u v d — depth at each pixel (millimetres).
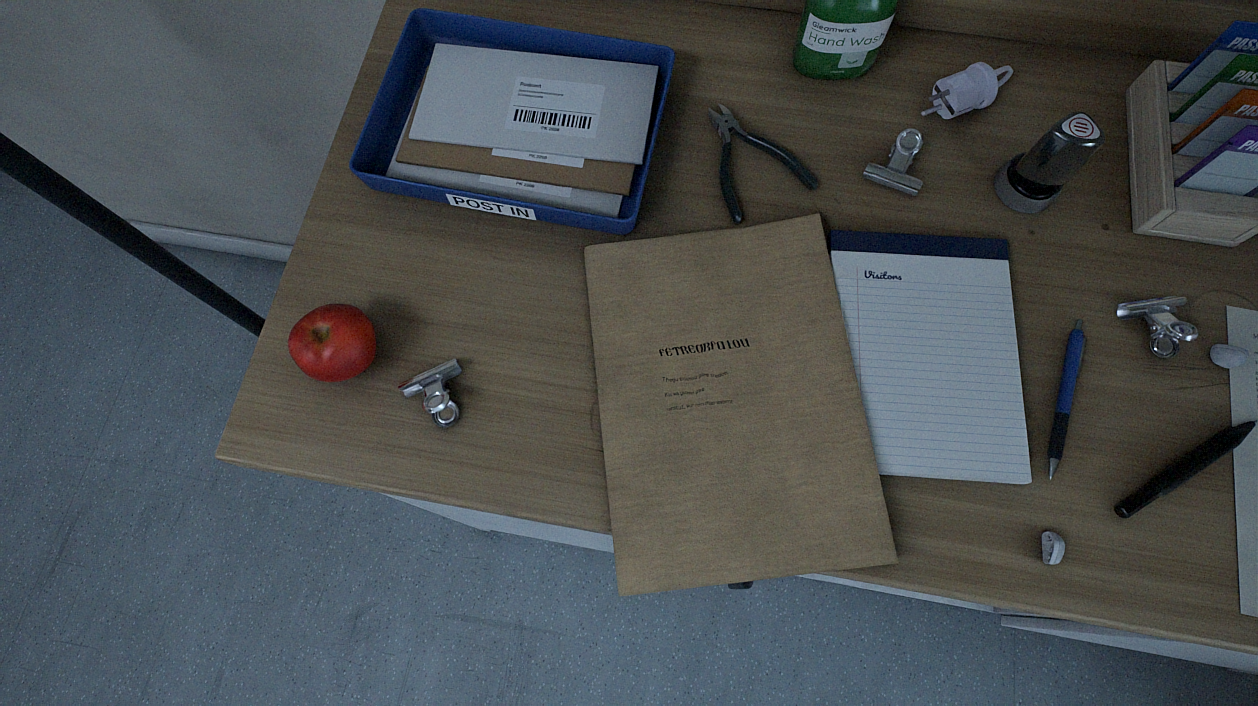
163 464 1462
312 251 596
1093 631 972
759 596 1350
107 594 1380
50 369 1536
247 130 1108
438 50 643
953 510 515
